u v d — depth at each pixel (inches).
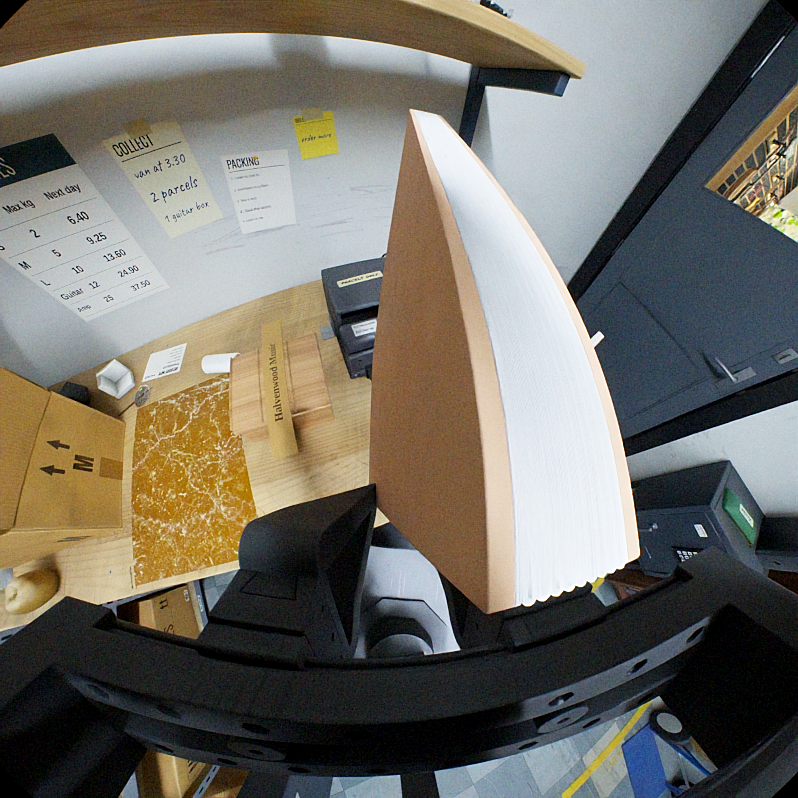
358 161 17.14
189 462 16.06
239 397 15.99
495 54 7.92
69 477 9.87
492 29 5.59
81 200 9.16
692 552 23.66
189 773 13.63
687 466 33.36
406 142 2.85
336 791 19.87
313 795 16.01
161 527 13.24
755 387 21.05
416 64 11.06
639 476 45.07
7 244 7.93
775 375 18.51
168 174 11.19
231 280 22.24
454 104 14.35
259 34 7.24
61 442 9.98
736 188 35.49
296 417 16.21
